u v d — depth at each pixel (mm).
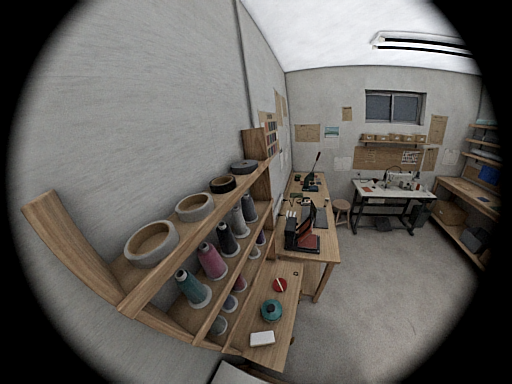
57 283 66
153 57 184
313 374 492
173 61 227
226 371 306
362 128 1582
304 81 1637
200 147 346
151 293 111
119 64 134
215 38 338
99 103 123
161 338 181
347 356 538
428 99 987
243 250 384
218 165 424
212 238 397
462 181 931
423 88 969
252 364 625
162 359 163
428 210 1303
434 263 857
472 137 719
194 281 226
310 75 1569
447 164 1109
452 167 1074
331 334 737
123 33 120
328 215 1140
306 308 1017
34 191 61
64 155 92
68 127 92
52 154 78
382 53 863
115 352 93
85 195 118
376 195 1403
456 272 618
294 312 499
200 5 245
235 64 474
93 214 127
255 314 517
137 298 94
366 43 771
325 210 1198
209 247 288
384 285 954
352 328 723
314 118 1811
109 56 116
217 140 413
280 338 398
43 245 63
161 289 217
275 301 522
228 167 479
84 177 117
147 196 214
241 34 459
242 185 334
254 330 445
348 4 415
